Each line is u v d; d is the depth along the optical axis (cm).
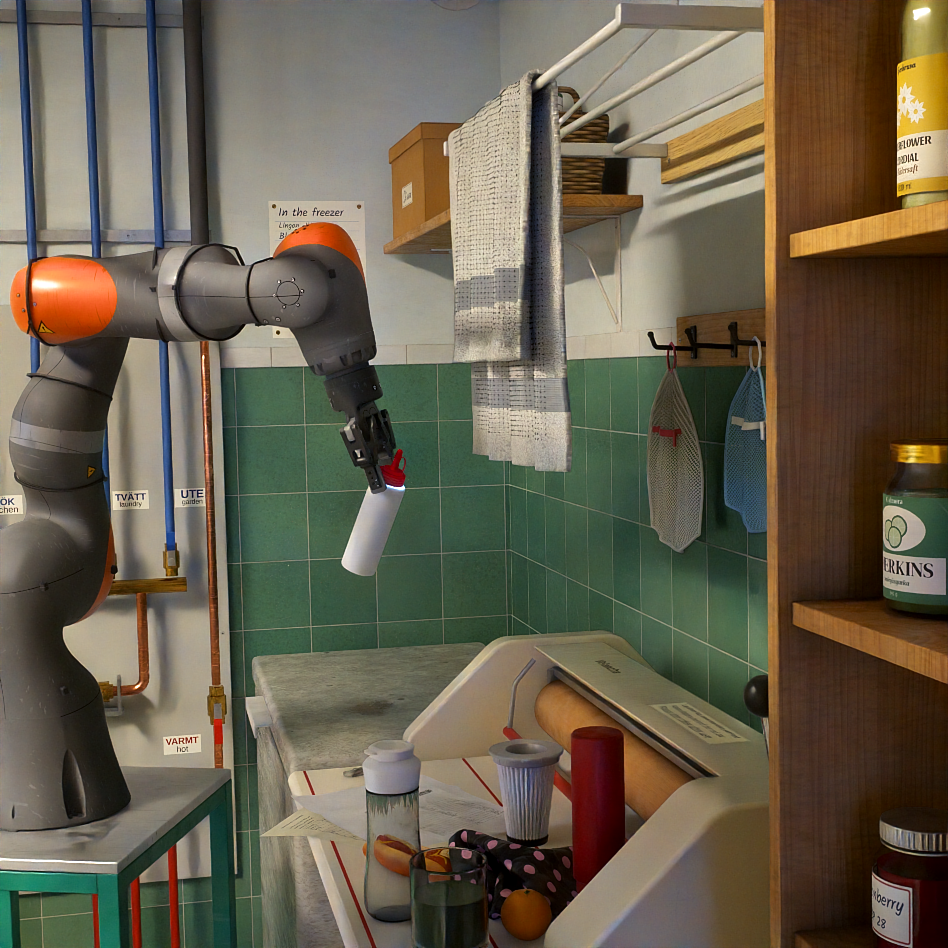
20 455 213.6
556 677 223.0
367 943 150.5
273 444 320.8
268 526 321.7
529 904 148.8
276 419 320.6
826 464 112.2
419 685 285.2
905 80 103.6
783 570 112.0
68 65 306.5
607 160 254.1
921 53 102.5
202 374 308.6
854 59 110.6
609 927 135.5
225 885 242.8
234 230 316.0
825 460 112.2
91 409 215.2
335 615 326.2
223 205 315.2
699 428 216.2
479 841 164.6
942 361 113.8
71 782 217.1
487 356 187.8
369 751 155.3
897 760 115.2
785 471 111.5
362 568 206.1
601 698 201.6
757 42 191.1
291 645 324.5
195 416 315.2
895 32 111.1
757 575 197.3
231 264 202.4
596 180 239.6
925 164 102.4
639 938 136.0
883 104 111.3
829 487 112.4
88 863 199.0
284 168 317.5
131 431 312.5
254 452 320.0
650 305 235.1
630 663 208.4
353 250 200.0
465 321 197.3
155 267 203.8
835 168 110.8
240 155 315.3
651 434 219.4
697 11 135.5
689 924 137.0
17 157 305.5
